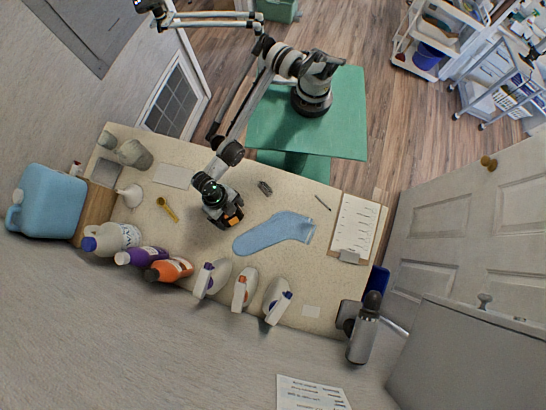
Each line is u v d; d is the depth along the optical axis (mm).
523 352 162
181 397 263
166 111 1321
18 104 438
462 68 1553
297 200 778
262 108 827
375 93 1787
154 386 262
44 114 560
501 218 650
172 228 776
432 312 404
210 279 558
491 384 186
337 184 1696
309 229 760
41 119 555
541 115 1397
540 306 364
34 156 578
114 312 410
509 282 528
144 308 493
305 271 750
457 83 1623
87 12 505
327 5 1941
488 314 260
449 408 234
